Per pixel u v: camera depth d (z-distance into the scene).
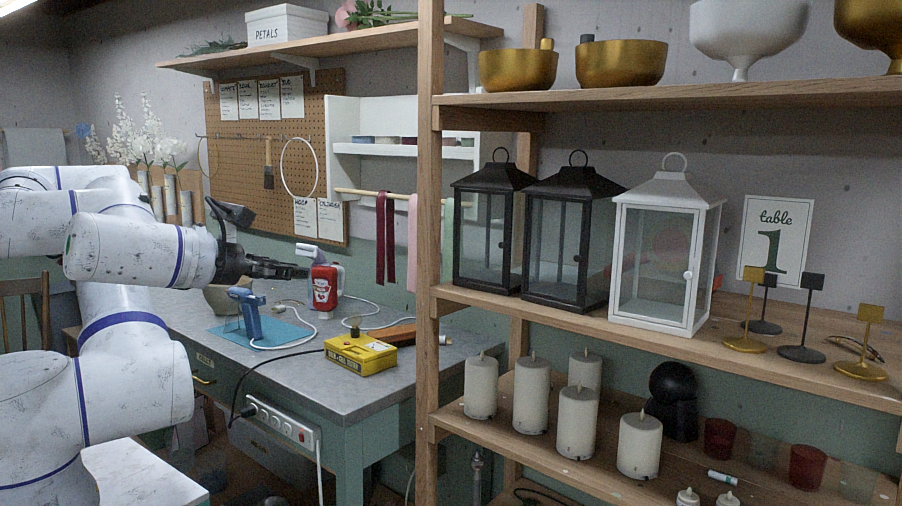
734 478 1.041
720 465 1.108
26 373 0.909
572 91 0.949
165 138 2.647
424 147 1.181
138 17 2.898
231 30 2.361
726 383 1.274
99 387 0.961
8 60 3.392
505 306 1.106
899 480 1.048
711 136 1.219
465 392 1.286
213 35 2.458
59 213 0.859
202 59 2.121
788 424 1.203
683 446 1.175
